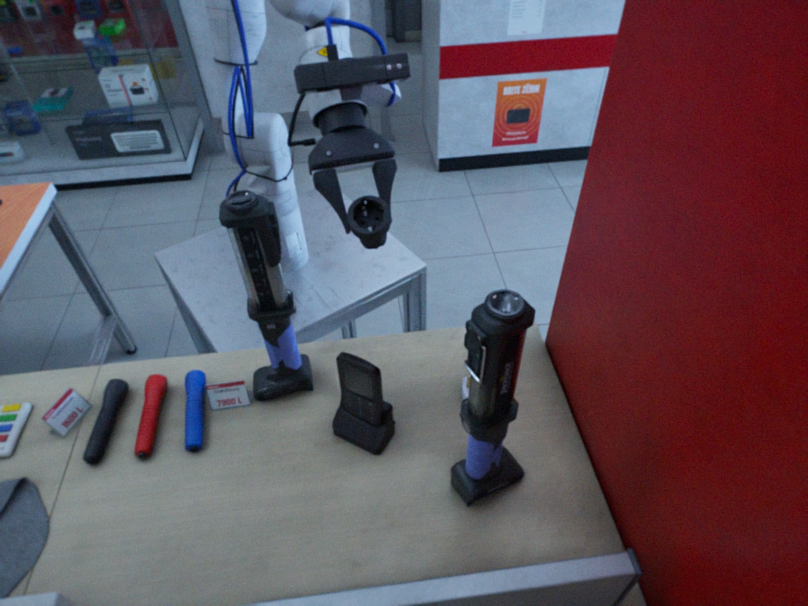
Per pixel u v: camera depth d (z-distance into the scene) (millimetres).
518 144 2879
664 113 512
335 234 1277
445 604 562
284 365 825
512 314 496
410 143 3173
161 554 701
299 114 3448
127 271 2453
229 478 772
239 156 993
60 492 763
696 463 520
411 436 812
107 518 736
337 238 1267
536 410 838
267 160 998
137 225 2688
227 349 1042
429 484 759
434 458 786
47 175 2805
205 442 812
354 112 698
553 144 2905
